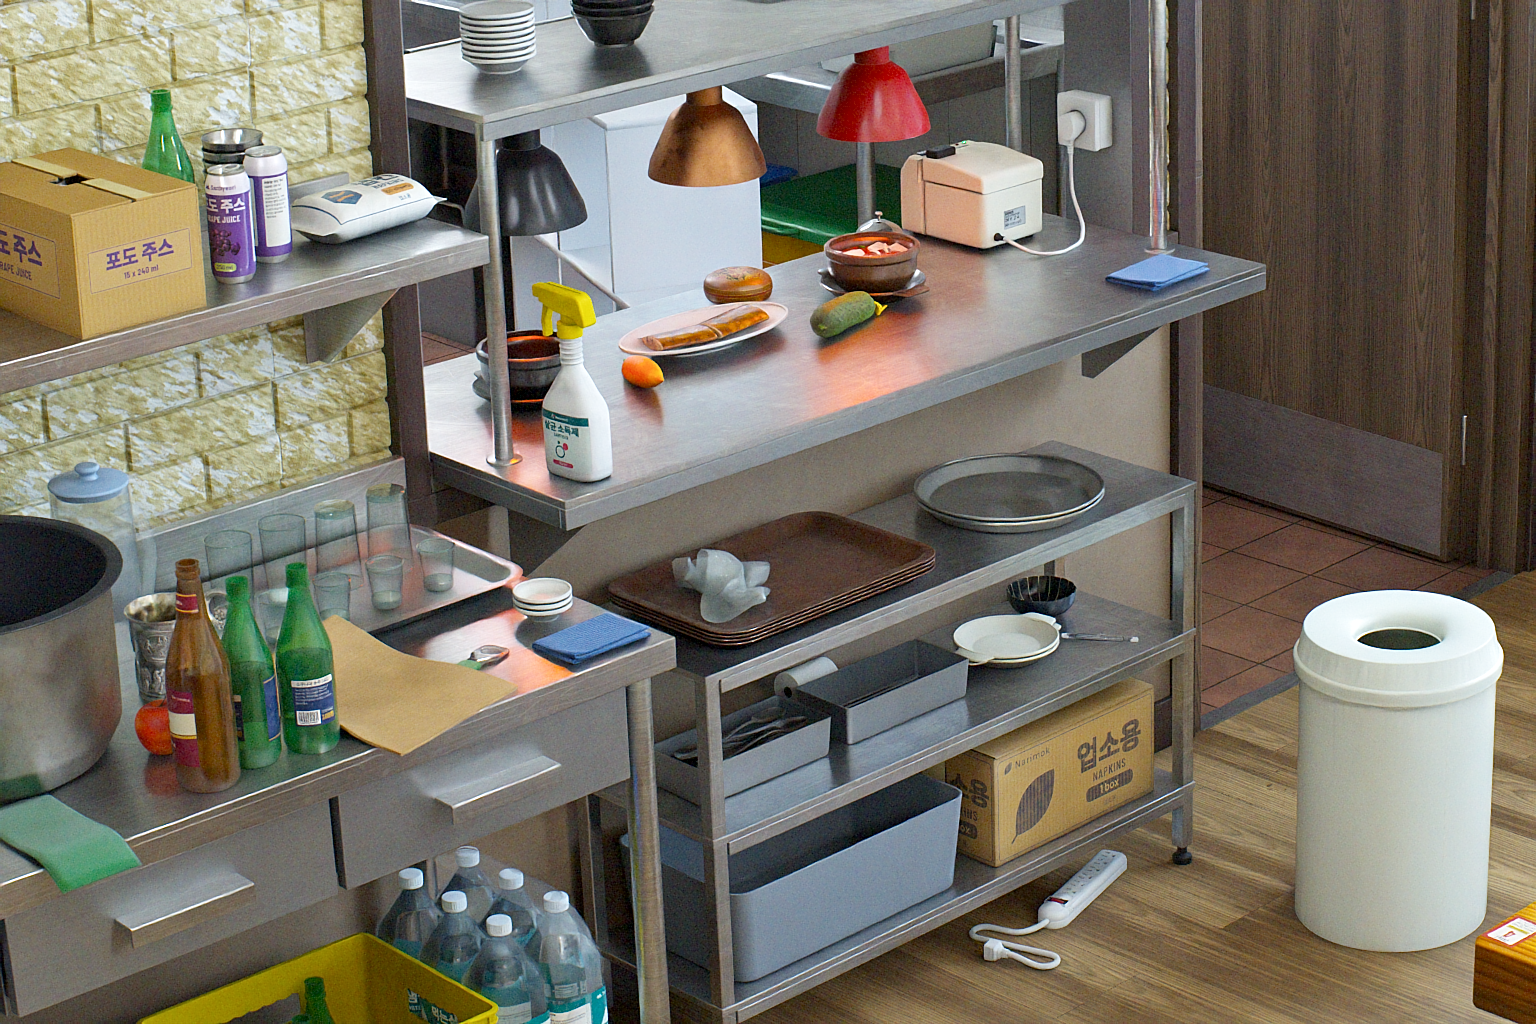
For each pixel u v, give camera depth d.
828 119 4.853
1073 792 4.936
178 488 4.051
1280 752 5.530
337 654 3.814
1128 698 4.993
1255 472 6.682
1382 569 6.332
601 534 4.577
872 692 4.812
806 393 4.519
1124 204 5.271
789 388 4.541
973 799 4.837
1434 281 6.237
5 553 3.699
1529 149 6.084
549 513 4.147
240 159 3.887
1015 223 5.207
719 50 4.459
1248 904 4.989
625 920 4.719
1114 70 5.233
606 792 4.516
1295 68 6.411
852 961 4.597
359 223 3.926
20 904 3.280
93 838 3.350
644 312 4.902
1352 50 6.292
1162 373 5.414
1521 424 6.209
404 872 4.109
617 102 4.282
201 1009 3.942
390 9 4.156
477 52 4.335
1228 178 6.598
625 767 3.890
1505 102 6.095
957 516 4.794
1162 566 5.493
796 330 4.801
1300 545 6.471
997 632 5.014
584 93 4.240
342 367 4.212
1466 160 6.172
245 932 4.221
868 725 4.673
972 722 4.726
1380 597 4.961
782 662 4.405
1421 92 6.181
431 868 4.326
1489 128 6.118
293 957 4.285
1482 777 4.817
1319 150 6.401
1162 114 5.107
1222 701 5.746
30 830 3.377
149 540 3.970
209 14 3.984
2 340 3.581
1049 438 5.234
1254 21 6.470
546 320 4.194
